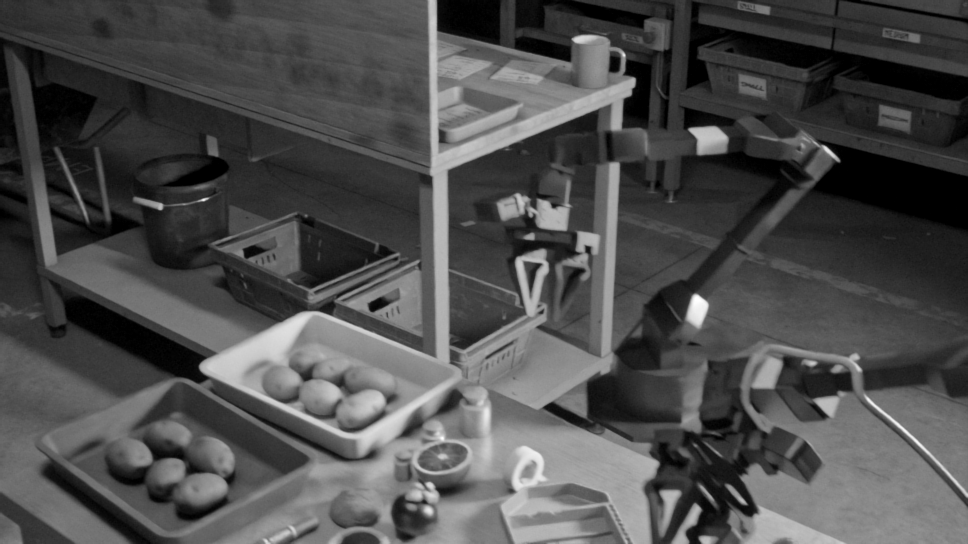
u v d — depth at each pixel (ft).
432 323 8.623
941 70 12.747
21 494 5.529
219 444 5.581
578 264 5.417
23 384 11.371
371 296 10.348
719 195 15.268
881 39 13.041
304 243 11.602
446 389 6.077
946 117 12.731
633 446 10.519
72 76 10.885
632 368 5.950
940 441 10.595
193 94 9.397
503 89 9.227
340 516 5.317
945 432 10.715
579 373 10.129
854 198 15.165
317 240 11.483
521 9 19.794
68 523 5.349
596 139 5.494
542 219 5.459
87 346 11.983
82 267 11.803
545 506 5.446
